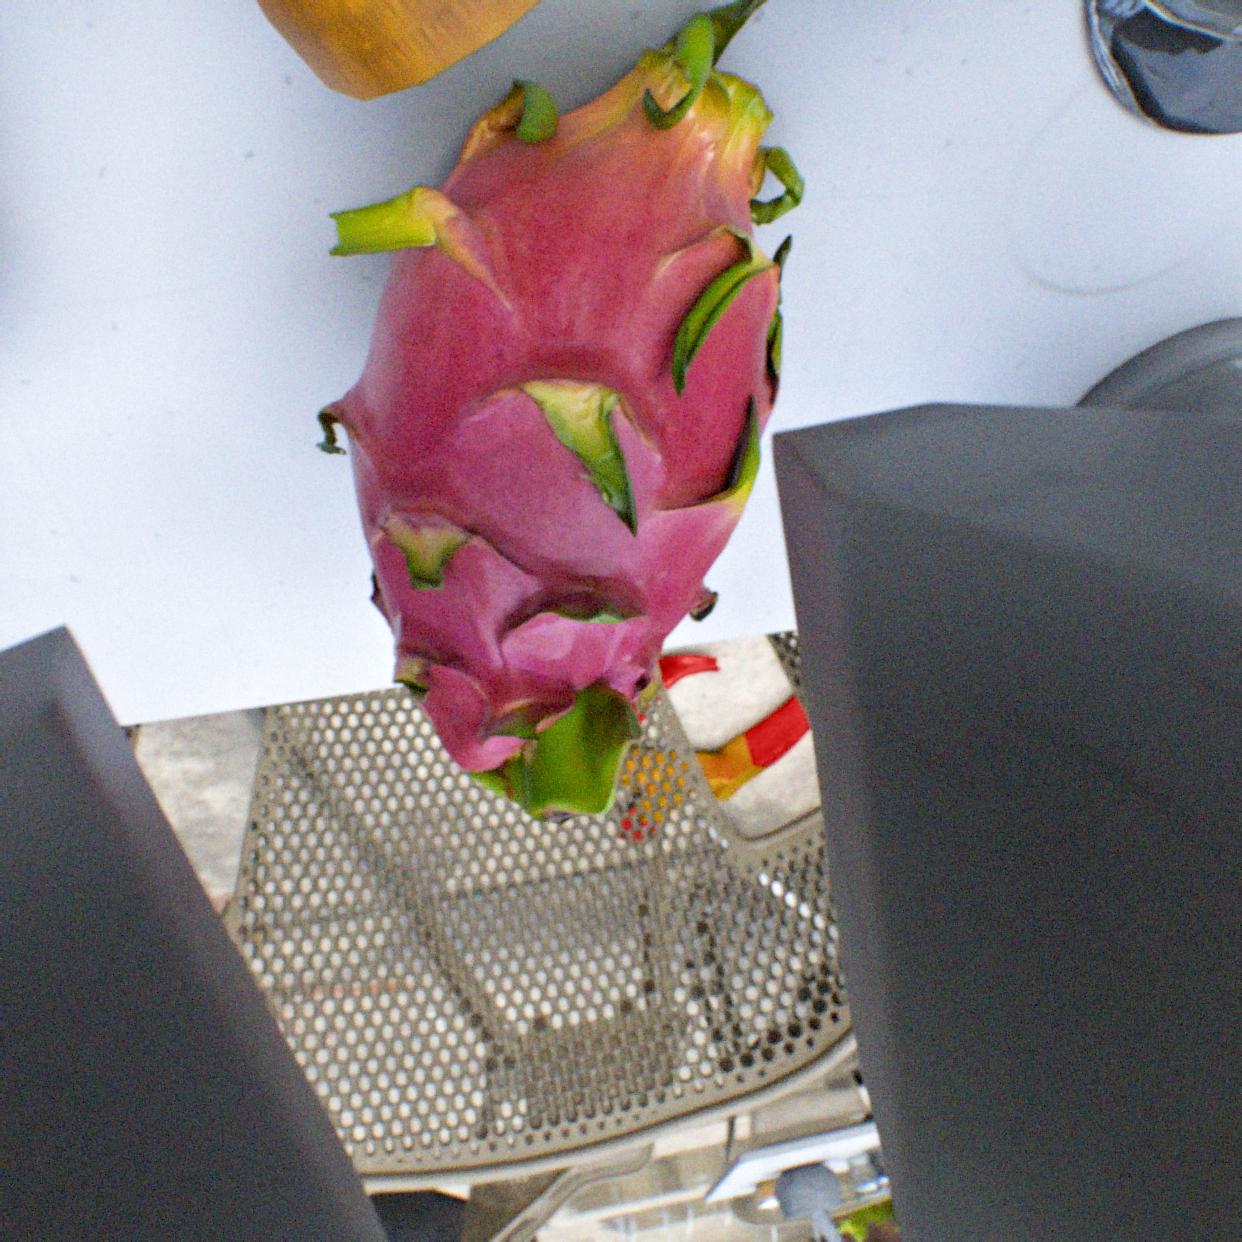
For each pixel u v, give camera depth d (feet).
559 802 0.596
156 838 0.217
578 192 0.530
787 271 0.763
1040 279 0.816
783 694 6.718
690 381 0.542
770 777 7.752
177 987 0.179
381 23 0.394
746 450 0.573
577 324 0.523
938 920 0.185
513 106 0.593
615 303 0.524
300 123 0.600
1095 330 0.876
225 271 0.670
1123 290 0.843
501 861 2.801
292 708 2.802
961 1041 0.194
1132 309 0.863
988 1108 0.193
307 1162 0.215
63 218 0.616
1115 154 0.729
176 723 5.625
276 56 0.566
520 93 0.585
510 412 0.519
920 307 0.817
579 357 0.521
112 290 0.663
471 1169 2.556
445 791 2.857
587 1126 2.627
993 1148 0.198
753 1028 2.710
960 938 0.180
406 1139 17.319
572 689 0.598
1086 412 0.191
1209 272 0.844
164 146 0.594
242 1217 0.181
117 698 1.032
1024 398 0.931
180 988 0.180
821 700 0.243
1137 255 0.814
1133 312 0.866
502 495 0.535
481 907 2.759
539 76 0.607
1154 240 0.804
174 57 0.554
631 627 0.575
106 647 0.962
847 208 0.727
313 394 0.769
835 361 0.848
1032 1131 0.180
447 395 0.532
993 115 0.686
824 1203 6.993
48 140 0.576
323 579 0.946
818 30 0.615
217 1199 0.174
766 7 0.598
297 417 0.784
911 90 0.660
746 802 8.050
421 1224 21.569
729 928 2.757
